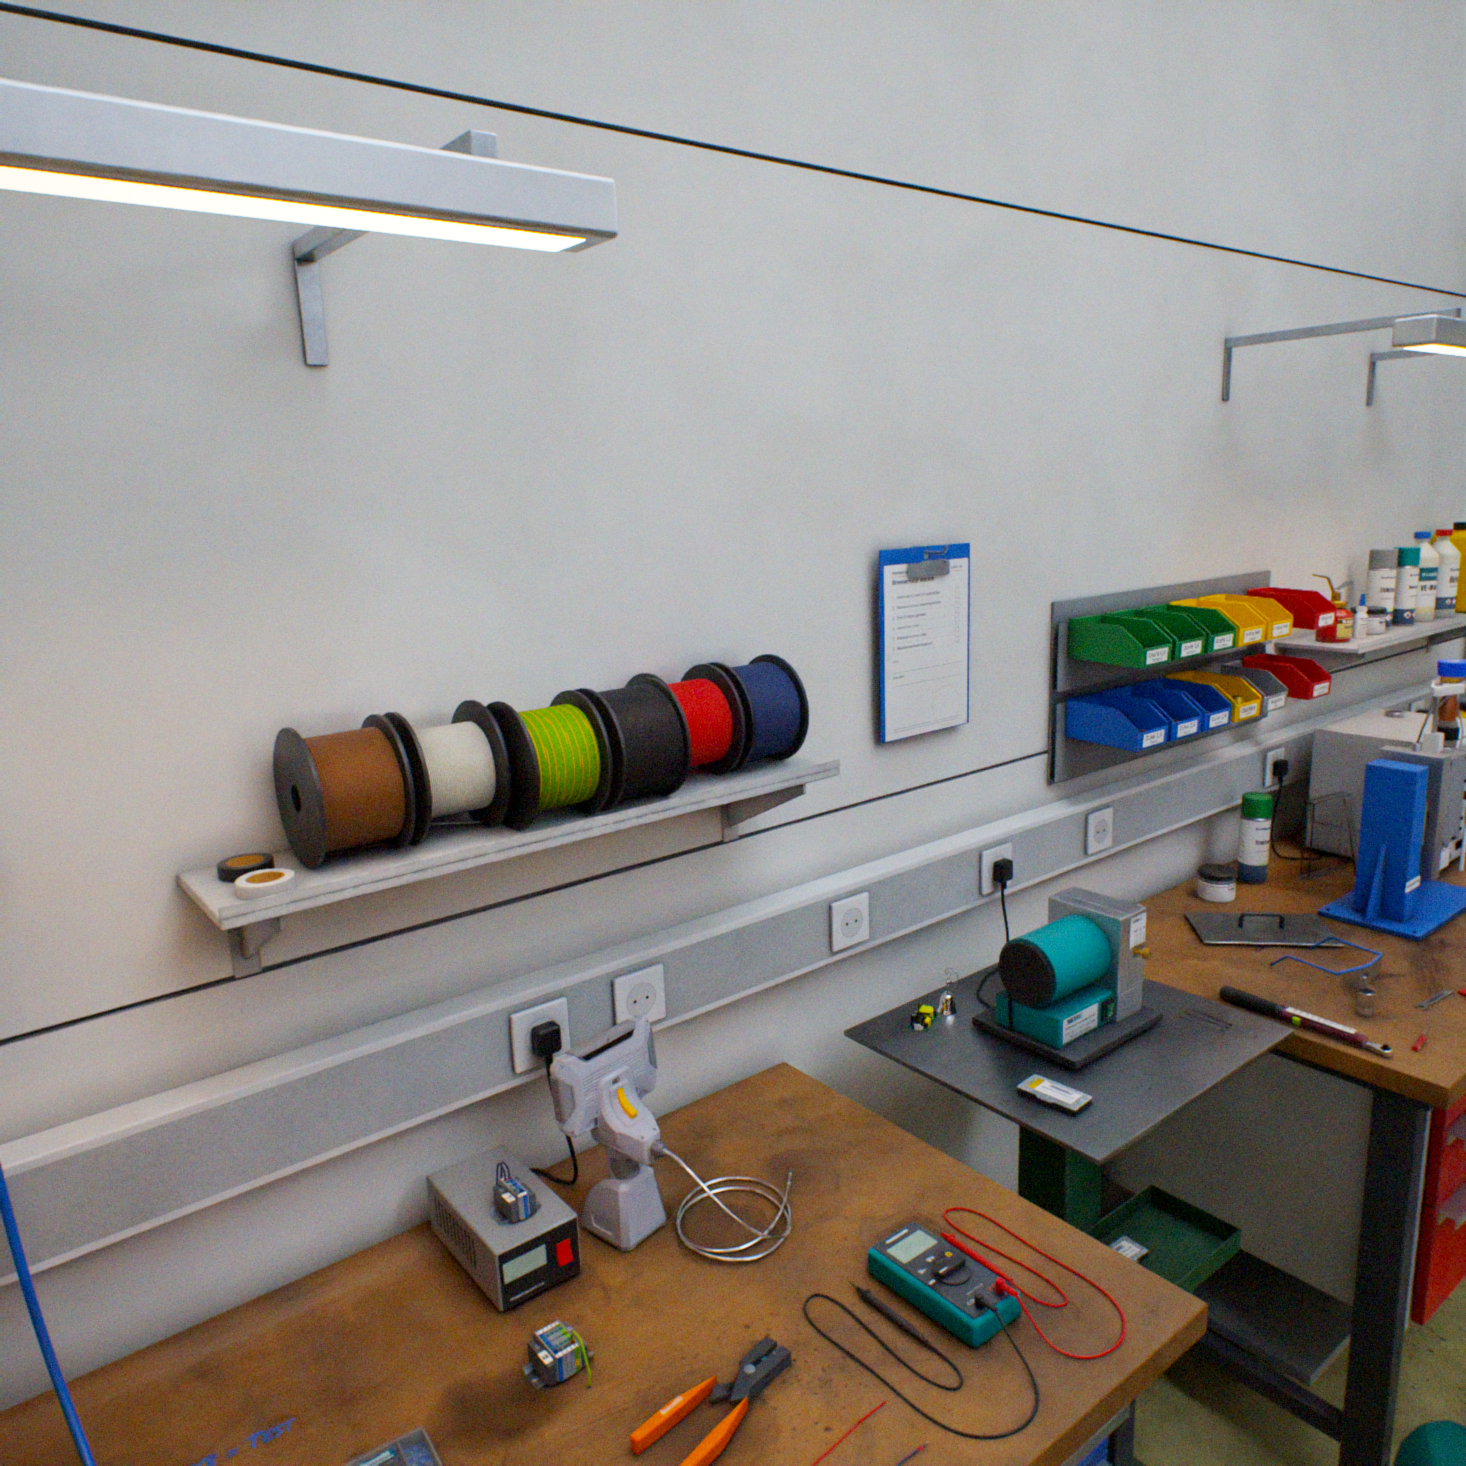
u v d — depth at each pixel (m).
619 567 1.538
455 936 1.463
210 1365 1.239
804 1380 1.187
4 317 1.067
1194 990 2.050
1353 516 2.916
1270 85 2.375
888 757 1.934
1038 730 2.194
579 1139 1.638
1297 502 2.716
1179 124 2.193
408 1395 1.187
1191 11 2.164
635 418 1.519
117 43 1.092
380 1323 1.293
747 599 1.687
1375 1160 1.856
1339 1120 1.955
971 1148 2.258
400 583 1.348
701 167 1.526
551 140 1.386
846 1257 1.374
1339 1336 2.154
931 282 1.832
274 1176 1.303
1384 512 3.029
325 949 1.356
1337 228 2.643
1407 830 2.251
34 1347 1.217
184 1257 1.304
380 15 1.239
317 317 1.240
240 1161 1.275
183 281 1.157
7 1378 1.204
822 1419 1.137
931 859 1.965
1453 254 3.064
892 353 1.801
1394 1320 1.875
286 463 1.246
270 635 1.262
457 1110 1.503
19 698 1.120
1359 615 2.742
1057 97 1.959
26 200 1.065
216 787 1.250
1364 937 2.254
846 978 1.950
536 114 1.381
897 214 1.764
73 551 1.131
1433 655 3.388
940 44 1.768
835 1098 1.733
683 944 1.639
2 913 1.138
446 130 1.303
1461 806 2.387
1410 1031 1.872
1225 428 2.462
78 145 0.709
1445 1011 1.936
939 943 2.097
